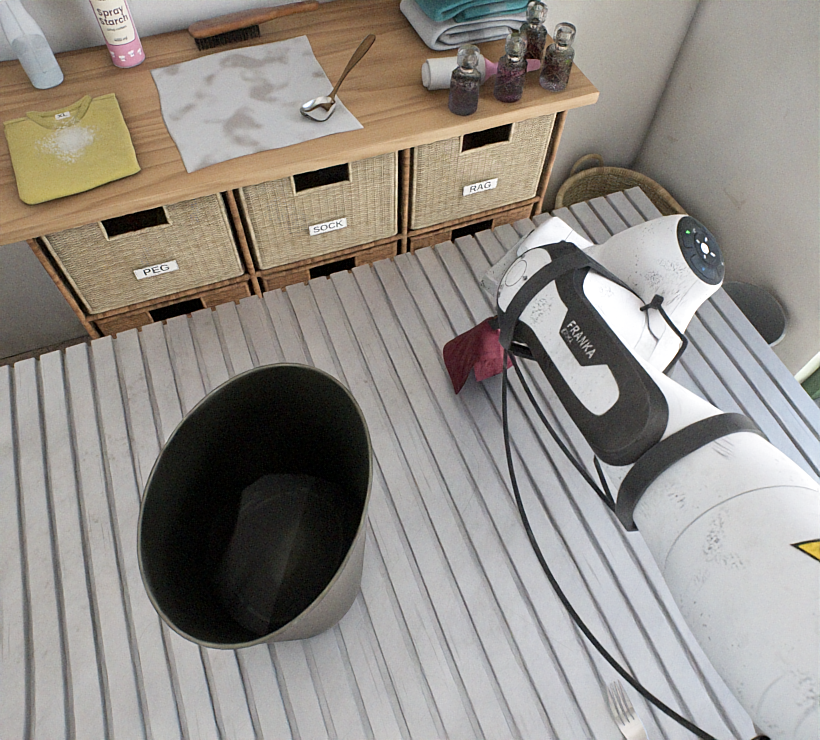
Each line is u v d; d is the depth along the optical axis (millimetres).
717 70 1652
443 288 1076
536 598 804
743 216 1716
